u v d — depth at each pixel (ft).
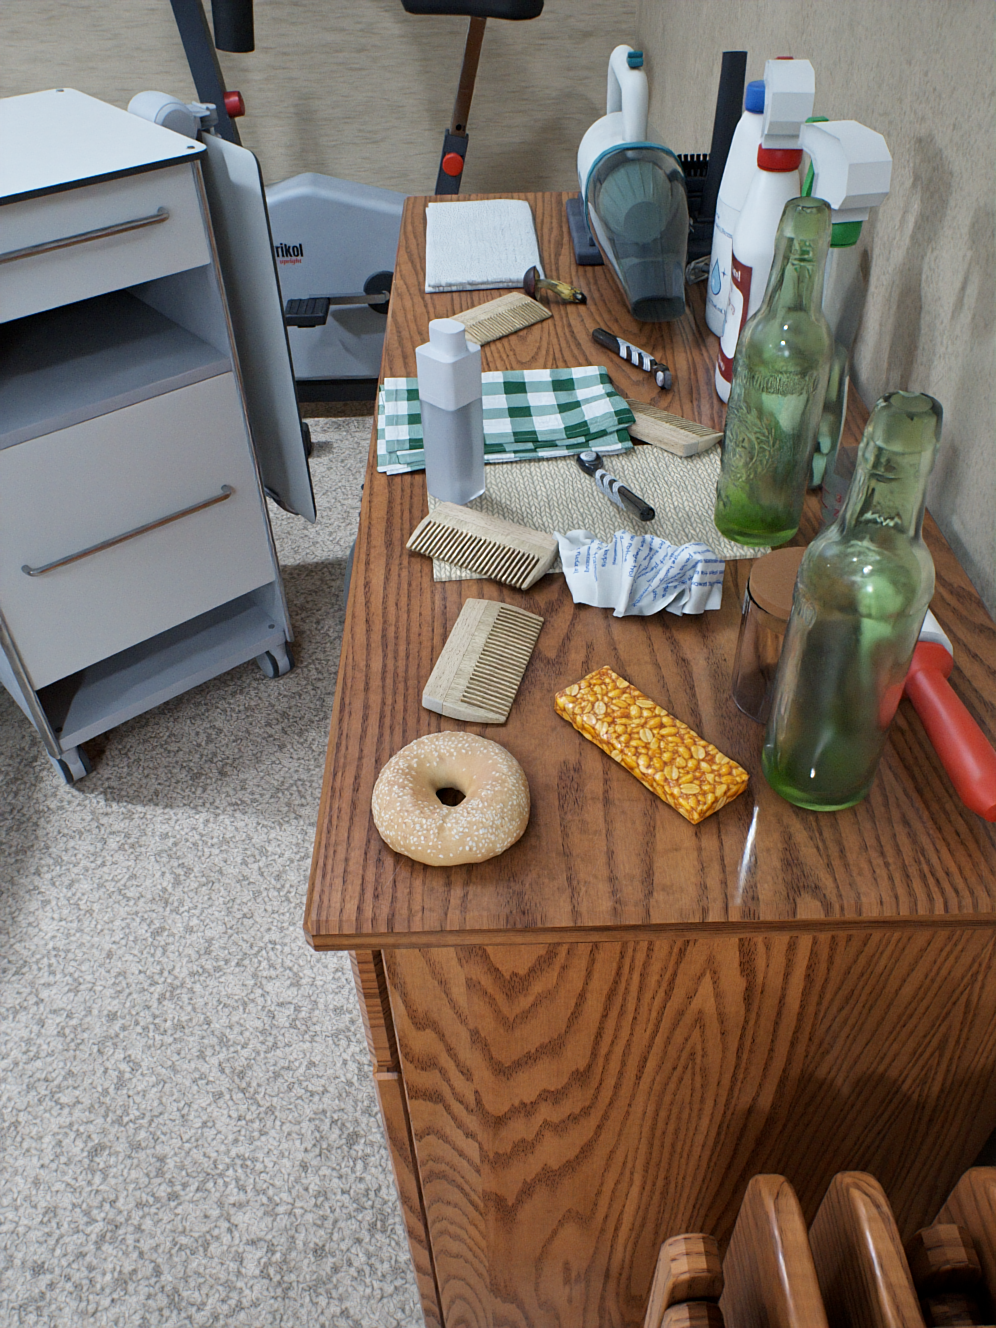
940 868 1.778
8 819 5.358
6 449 4.343
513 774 1.848
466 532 2.481
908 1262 1.552
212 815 5.350
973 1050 2.131
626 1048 2.090
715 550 2.466
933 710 1.913
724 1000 1.981
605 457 2.796
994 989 1.980
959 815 1.864
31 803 5.436
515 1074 2.148
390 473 2.764
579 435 2.862
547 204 4.361
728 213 3.120
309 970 4.661
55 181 3.923
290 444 5.510
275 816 5.337
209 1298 3.683
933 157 2.654
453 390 2.411
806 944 1.865
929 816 1.864
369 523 2.601
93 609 4.995
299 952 4.732
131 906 4.939
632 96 3.549
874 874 1.771
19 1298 3.695
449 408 2.438
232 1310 3.653
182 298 4.919
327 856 1.823
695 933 1.749
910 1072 2.185
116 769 5.606
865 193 2.220
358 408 8.602
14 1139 4.119
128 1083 4.283
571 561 2.373
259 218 4.692
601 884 1.767
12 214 3.919
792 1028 2.055
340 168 8.197
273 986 4.605
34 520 4.578
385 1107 2.255
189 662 5.671
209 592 5.394
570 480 2.712
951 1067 2.176
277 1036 4.426
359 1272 3.736
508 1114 2.263
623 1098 2.228
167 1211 3.905
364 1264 3.755
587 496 2.653
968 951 1.893
